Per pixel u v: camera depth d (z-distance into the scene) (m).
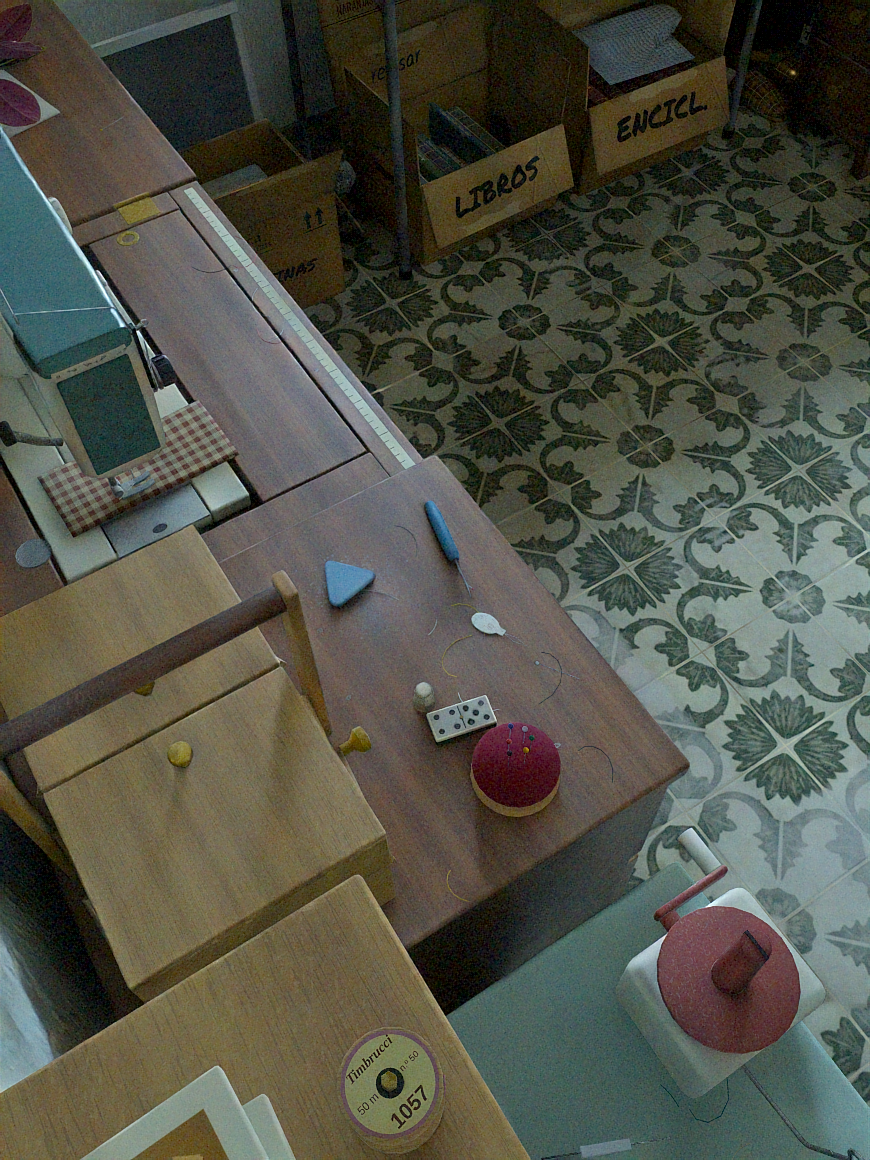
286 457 1.005
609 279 2.251
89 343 0.783
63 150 1.282
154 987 0.616
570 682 0.844
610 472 1.959
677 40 2.427
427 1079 0.276
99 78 1.366
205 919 0.618
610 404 2.053
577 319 2.185
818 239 2.309
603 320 2.182
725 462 1.967
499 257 2.296
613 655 1.745
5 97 1.319
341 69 2.166
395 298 2.230
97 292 0.805
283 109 2.412
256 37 2.252
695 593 1.809
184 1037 0.311
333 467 0.999
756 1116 0.724
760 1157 0.710
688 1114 0.725
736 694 1.701
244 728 0.685
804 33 2.537
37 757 0.677
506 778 0.759
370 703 0.837
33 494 0.986
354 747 0.705
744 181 2.425
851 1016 1.430
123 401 0.835
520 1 2.245
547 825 0.779
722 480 1.944
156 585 0.748
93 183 1.245
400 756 0.812
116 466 0.881
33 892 0.779
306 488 0.984
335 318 2.200
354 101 2.172
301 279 2.153
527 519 1.903
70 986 0.735
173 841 0.644
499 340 2.155
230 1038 0.310
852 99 2.317
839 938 1.487
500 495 1.934
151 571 0.755
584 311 2.198
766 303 2.201
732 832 1.575
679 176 2.440
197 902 0.623
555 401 2.060
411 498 0.950
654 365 2.108
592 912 1.081
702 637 1.761
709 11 2.306
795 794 1.606
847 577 1.821
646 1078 0.738
